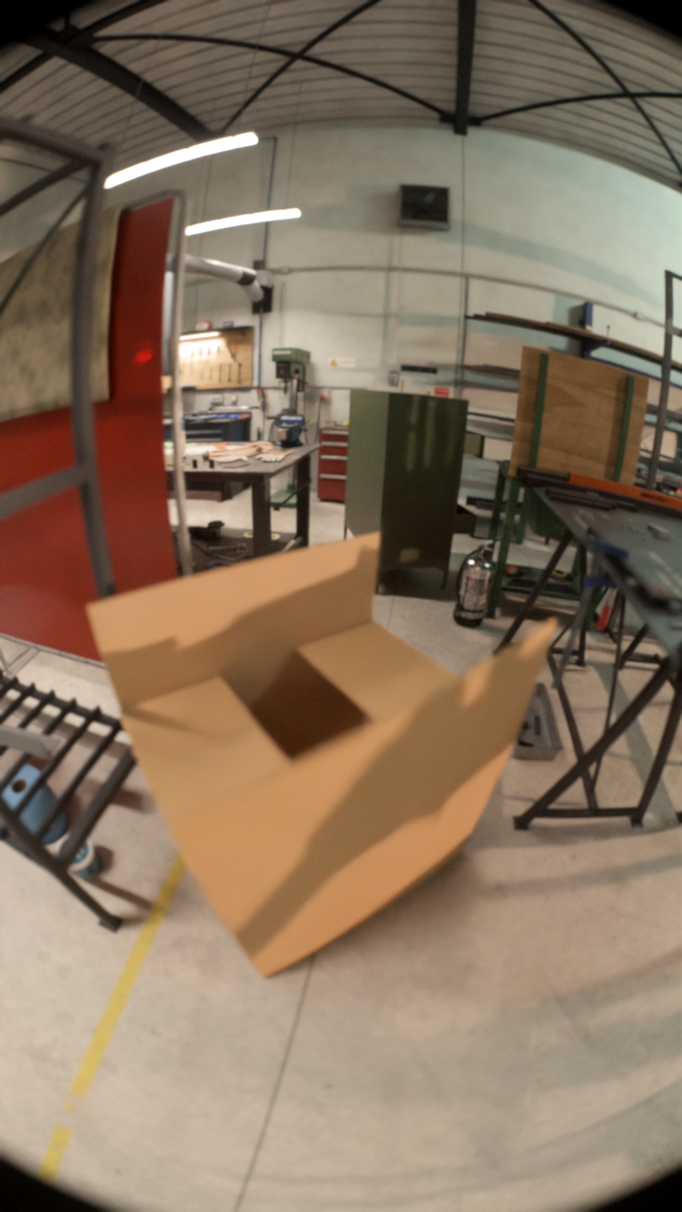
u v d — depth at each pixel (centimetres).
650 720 170.6
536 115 181.6
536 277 329.2
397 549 263.4
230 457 222.8
